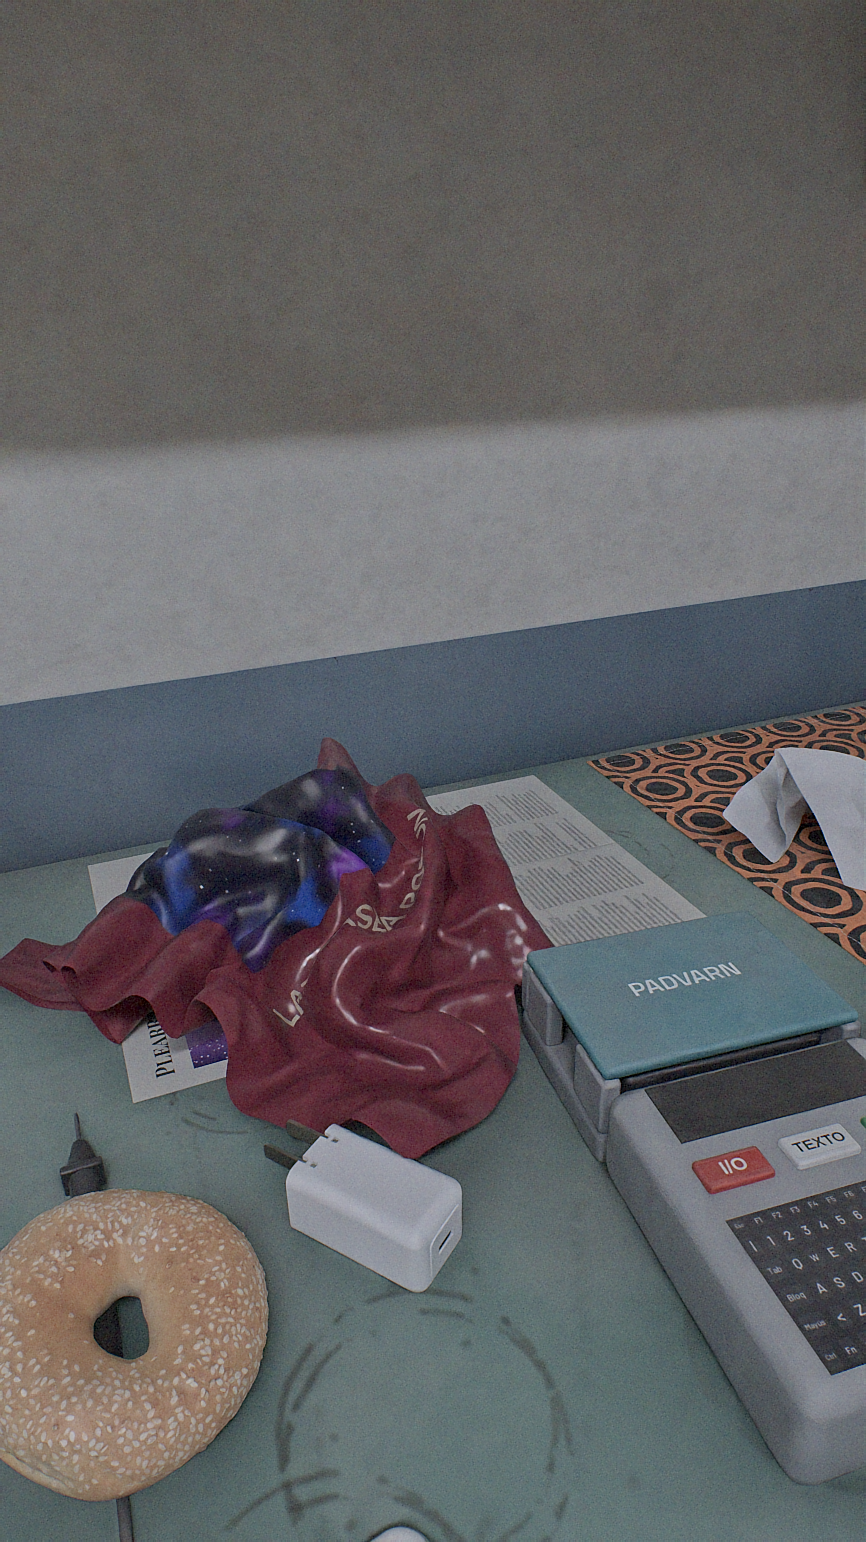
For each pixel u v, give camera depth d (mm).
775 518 693
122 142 459
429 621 619
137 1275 296
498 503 606
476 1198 353
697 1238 294
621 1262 328
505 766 685
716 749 707
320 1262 330
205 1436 265
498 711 665
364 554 585
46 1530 258
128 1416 256
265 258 502
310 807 451
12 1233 343
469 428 579
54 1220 297
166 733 580
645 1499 262
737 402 643
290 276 510
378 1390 290
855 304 649
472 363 565
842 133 597
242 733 599
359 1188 323
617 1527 256
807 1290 273
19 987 456
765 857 566
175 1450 258
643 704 711
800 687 765
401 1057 403
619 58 530
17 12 426
